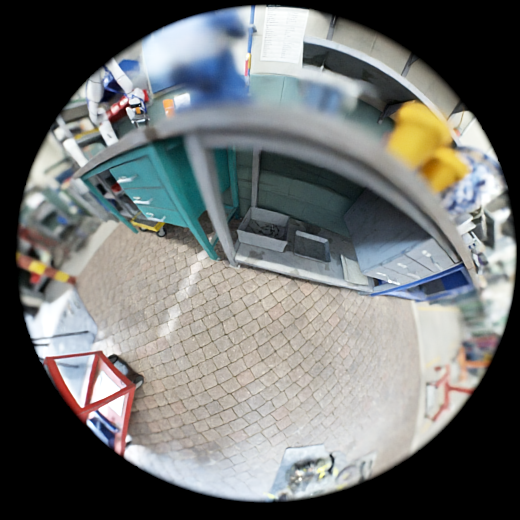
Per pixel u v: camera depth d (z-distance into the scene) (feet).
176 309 2.040
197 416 0.820
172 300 2.126
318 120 0.294
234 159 2.075
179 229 3.331
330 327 2.276
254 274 2.852
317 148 0.486
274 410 1.139
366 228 1.722
